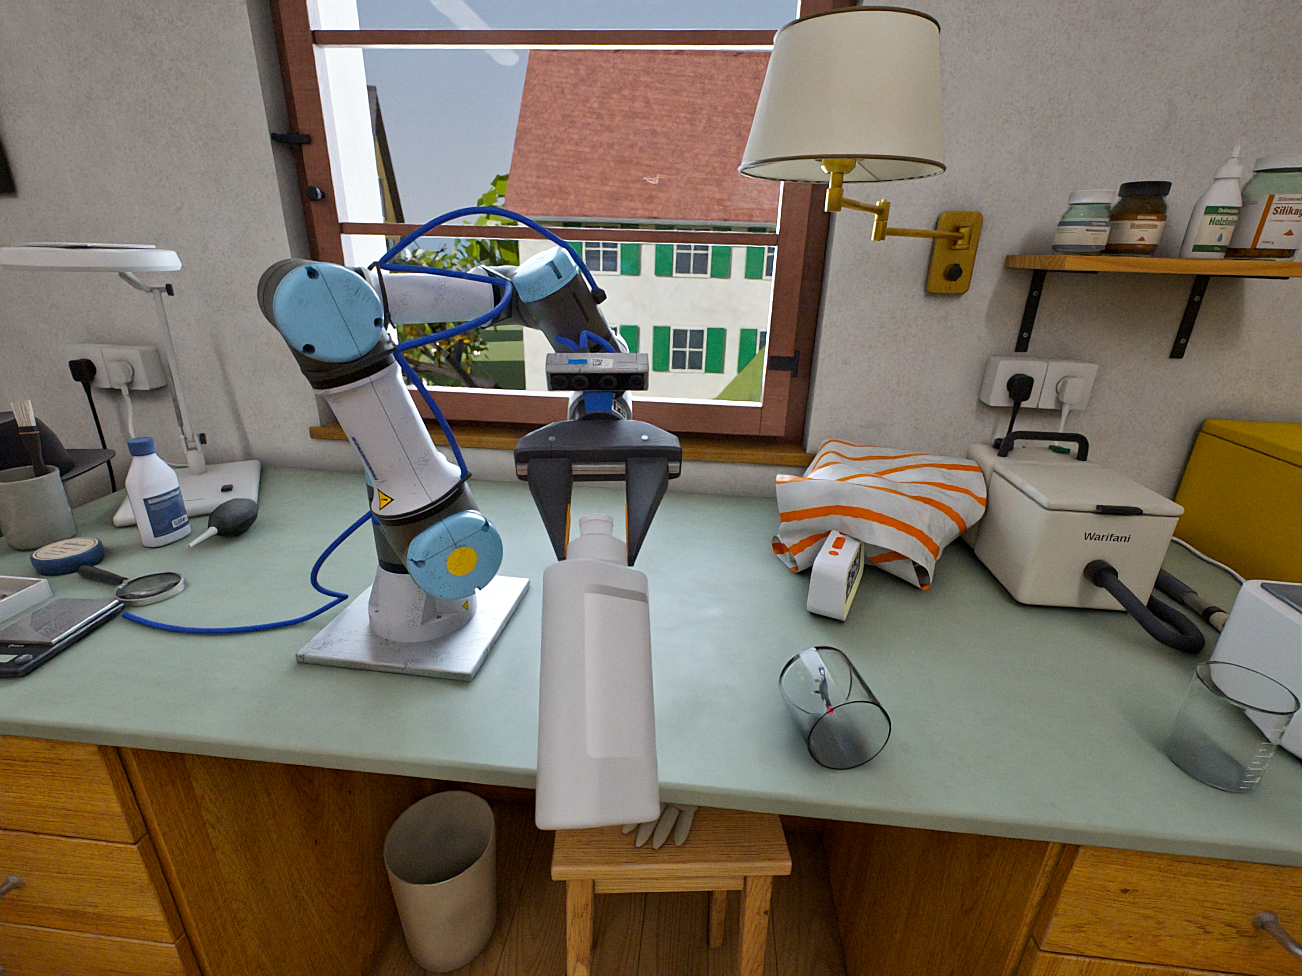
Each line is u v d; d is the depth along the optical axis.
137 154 1.099
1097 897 0.567
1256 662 0.628
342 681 0.659
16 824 0.683
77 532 0.961
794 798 0.535
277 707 0.619
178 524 0.951
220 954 0.800
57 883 0.715
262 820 0.864
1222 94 0.916
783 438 1.233
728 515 1.107
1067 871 0.564
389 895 1.261
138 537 0.962
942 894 0.801
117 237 1.157
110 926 0.736
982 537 0.940
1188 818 0.525
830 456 1.008
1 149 1.112
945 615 0.815
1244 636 0.645
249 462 1.237
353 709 0.620
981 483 0.932
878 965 1.032
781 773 0.558
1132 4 0.889
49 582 0.830
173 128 1.077
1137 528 0.776
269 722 0.600
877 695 0.662
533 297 0.570
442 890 1.099
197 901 0.756
